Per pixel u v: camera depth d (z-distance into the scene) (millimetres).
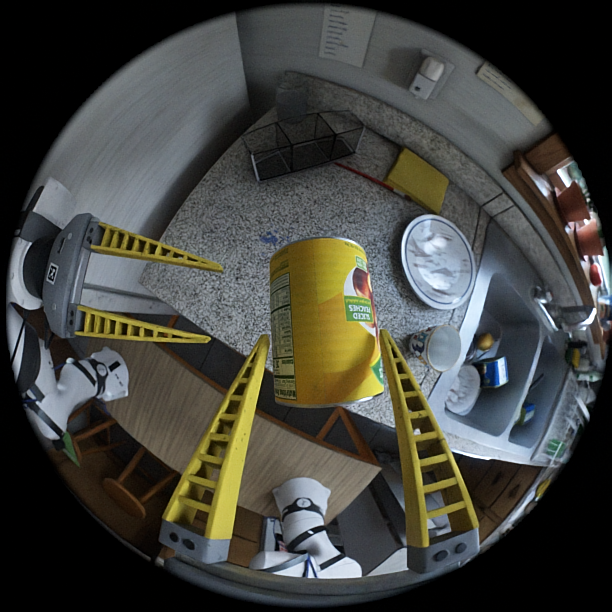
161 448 518
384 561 385
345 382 112
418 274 393
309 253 132
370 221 413
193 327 1260
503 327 607
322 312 122
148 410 527
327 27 169
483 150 297
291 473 543
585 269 219
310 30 186
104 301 384
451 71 165
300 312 125
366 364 120
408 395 85
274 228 400
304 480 532
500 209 393
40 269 77
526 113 127
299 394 115
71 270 98
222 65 253
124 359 533
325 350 117
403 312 404
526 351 469
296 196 407
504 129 207
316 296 125
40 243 74
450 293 395
